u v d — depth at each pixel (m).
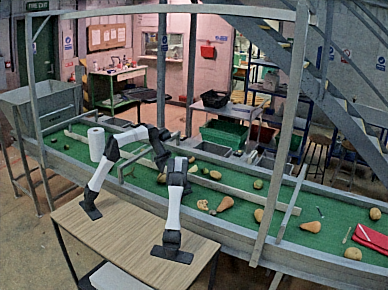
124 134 1.425
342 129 2.522
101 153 1.952
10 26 3.287
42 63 4.180
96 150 1.924
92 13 1.628
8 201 2.620
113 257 1.180
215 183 1.701
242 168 1.920
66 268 1.949
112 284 1.618
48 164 2.134
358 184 3.297
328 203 1.599
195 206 1.567
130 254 1.210
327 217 1.472
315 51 4.820
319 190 1.678
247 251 1.389
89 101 5.279
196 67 5.386
